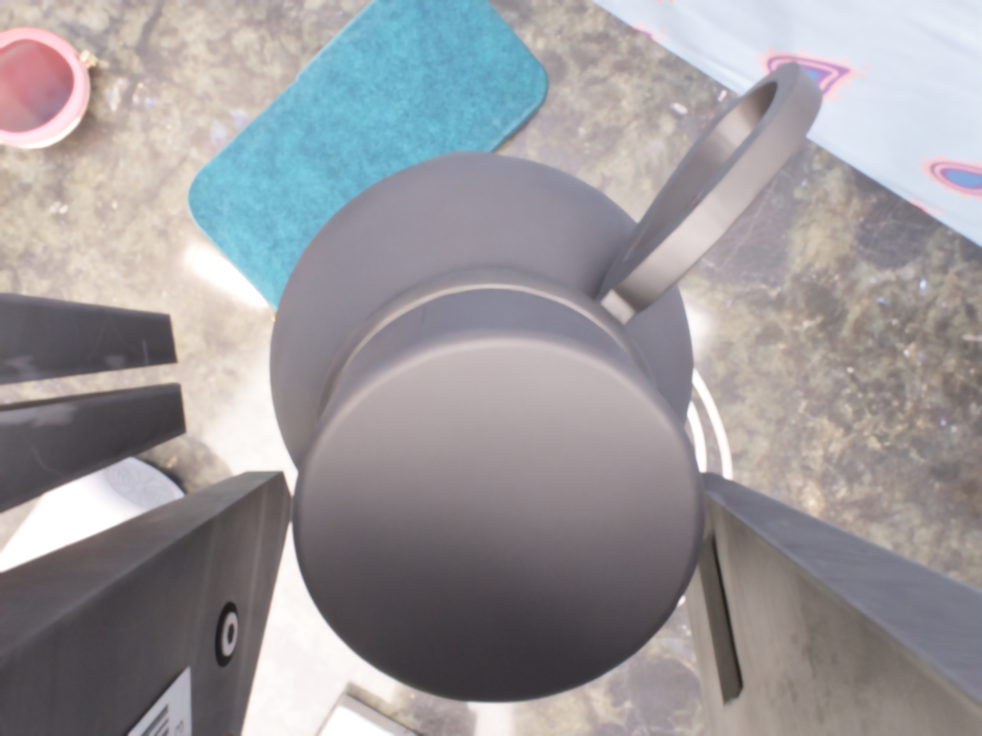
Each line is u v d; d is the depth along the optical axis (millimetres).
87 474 84
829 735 70
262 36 405
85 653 67
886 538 435
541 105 397
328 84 385
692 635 118
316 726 454
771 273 417
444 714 452
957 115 307
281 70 407
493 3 401
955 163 345
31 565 77
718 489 113
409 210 108
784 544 84
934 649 57
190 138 412
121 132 412
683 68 404
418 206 108
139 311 92
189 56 406
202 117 410
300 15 403
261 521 117
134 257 420
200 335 425
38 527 374
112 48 406
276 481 125
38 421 79
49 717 62
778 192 412
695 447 430
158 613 81
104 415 87
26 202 417
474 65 383
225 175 392
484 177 111
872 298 418
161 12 404
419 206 108
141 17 404
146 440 92
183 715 87
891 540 435
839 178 410
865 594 68
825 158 409
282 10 403
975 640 59
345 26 386
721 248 416
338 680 450
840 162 409
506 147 410
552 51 404
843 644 67
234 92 408
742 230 414
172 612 85
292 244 395
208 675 95
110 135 412
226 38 405
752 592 91
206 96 409
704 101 406
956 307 418
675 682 448
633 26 402
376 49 383
